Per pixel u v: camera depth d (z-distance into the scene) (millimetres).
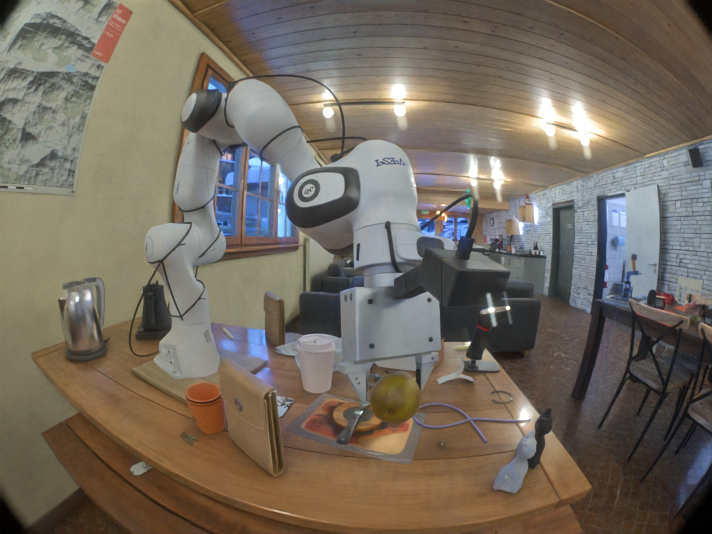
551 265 5067
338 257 6644
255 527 389
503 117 2405
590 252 3632
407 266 324
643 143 1683
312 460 375
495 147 3379
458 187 6576
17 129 264
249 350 830
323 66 1824
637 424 811
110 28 490
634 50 603
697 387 644
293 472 341
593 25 655
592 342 1345
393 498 290
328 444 422
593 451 818
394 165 332
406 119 2864
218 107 459
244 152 1968
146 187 1067
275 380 654
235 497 263
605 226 3321
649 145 1640
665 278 1756
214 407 398
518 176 4709
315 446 414
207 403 388
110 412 350
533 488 248
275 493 288
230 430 388
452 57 1558
